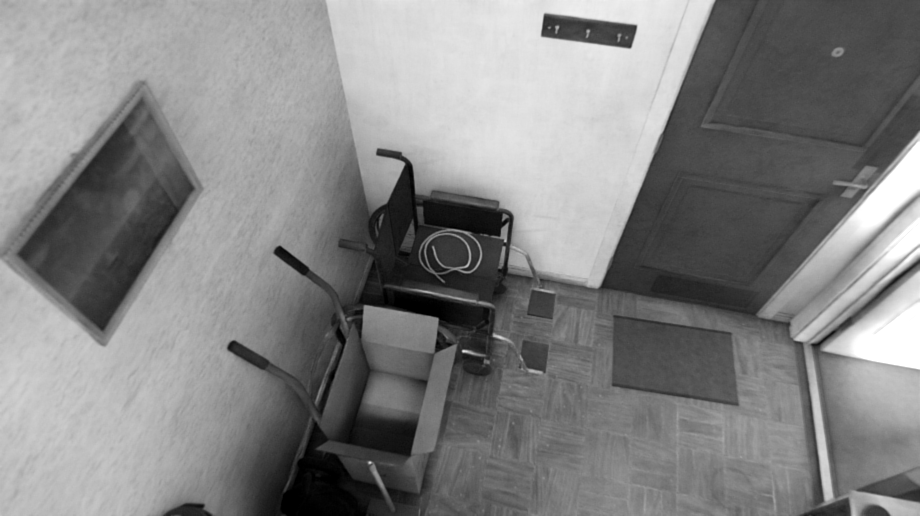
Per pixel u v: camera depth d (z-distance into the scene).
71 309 1.024
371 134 2.389
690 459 2.475
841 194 2.115
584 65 1.901
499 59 1.952
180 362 1.426
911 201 2.070
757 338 2.813
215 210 1.466
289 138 1.819
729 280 2.695
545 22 1.782
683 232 2.474
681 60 1.796
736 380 2.686
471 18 1.844
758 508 2.358
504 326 2.847
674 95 1.909
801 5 1.577
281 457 2.244
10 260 0.874
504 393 2.647
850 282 2.374
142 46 1.098
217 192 1.460
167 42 1.167
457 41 1.928
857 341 2.629
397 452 2.181
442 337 2.810
